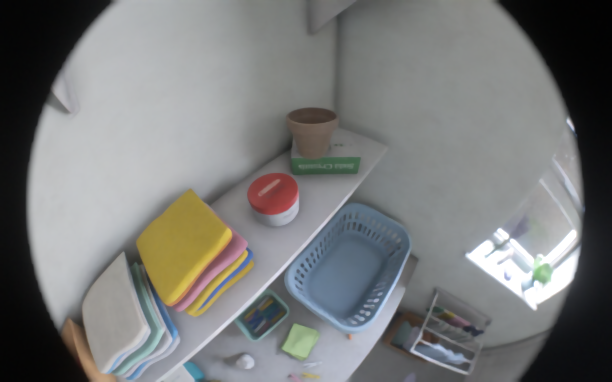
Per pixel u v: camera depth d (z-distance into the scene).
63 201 0.073
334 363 0.495
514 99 0.142
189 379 0.317
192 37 0.154
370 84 0.456
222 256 0.227
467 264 0.550
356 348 0.533
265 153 0.460
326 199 0.386
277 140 0.470
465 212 0.465
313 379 0.449
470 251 0.512
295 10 0.241
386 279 0.608
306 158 0.393
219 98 0.275
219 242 0.212
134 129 0.170
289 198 0.309
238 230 0.338
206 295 0.213
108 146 0.138
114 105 0.117
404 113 0.447
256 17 0.203
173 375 0.305
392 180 0.644
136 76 0.123
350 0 0.192
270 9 0.205
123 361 0.075
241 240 0.248
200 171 0.327
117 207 0.189
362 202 0.843
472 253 0.516
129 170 0.191
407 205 0.660
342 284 0.731
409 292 1.024
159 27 0.095
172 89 0.191
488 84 0.190
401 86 0.394
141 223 0.247
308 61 0.383
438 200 0.536
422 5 0.156
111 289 0.135
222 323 0.217
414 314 1.162
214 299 0.234
